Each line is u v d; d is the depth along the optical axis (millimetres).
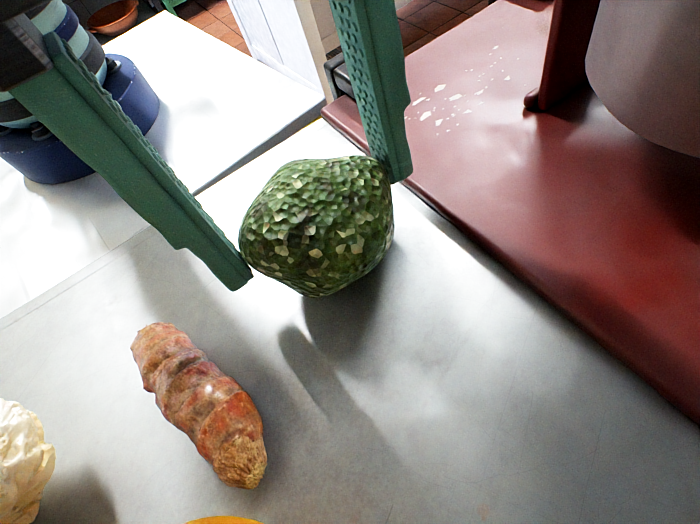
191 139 435
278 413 159
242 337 182
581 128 197
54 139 405
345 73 240
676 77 118
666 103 125
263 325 183
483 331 160
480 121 214
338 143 240
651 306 144
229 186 240
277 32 1391
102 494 156
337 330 174
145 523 147
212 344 183
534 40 243
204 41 559
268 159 245
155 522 147
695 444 127
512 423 140
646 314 143
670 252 154
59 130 96
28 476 136
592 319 146
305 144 246
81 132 98
